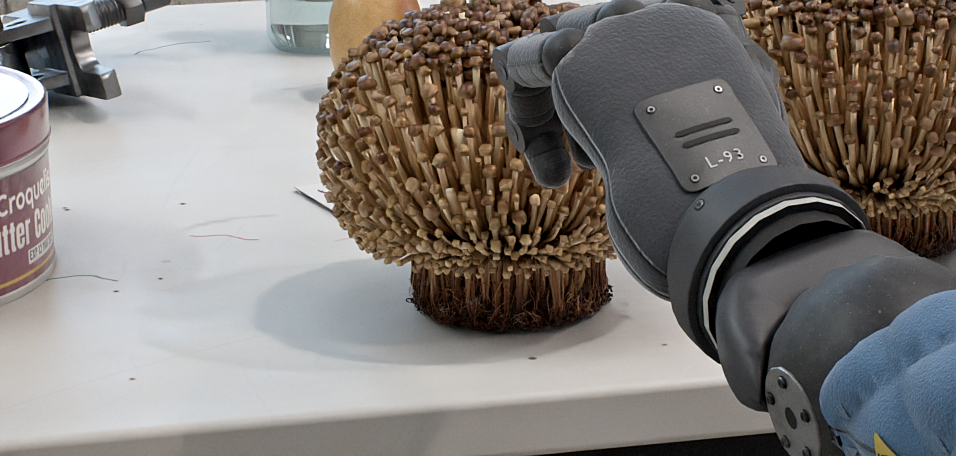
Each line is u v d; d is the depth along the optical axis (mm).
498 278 1036
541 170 906
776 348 731
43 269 1121
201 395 979
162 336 1048
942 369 649
